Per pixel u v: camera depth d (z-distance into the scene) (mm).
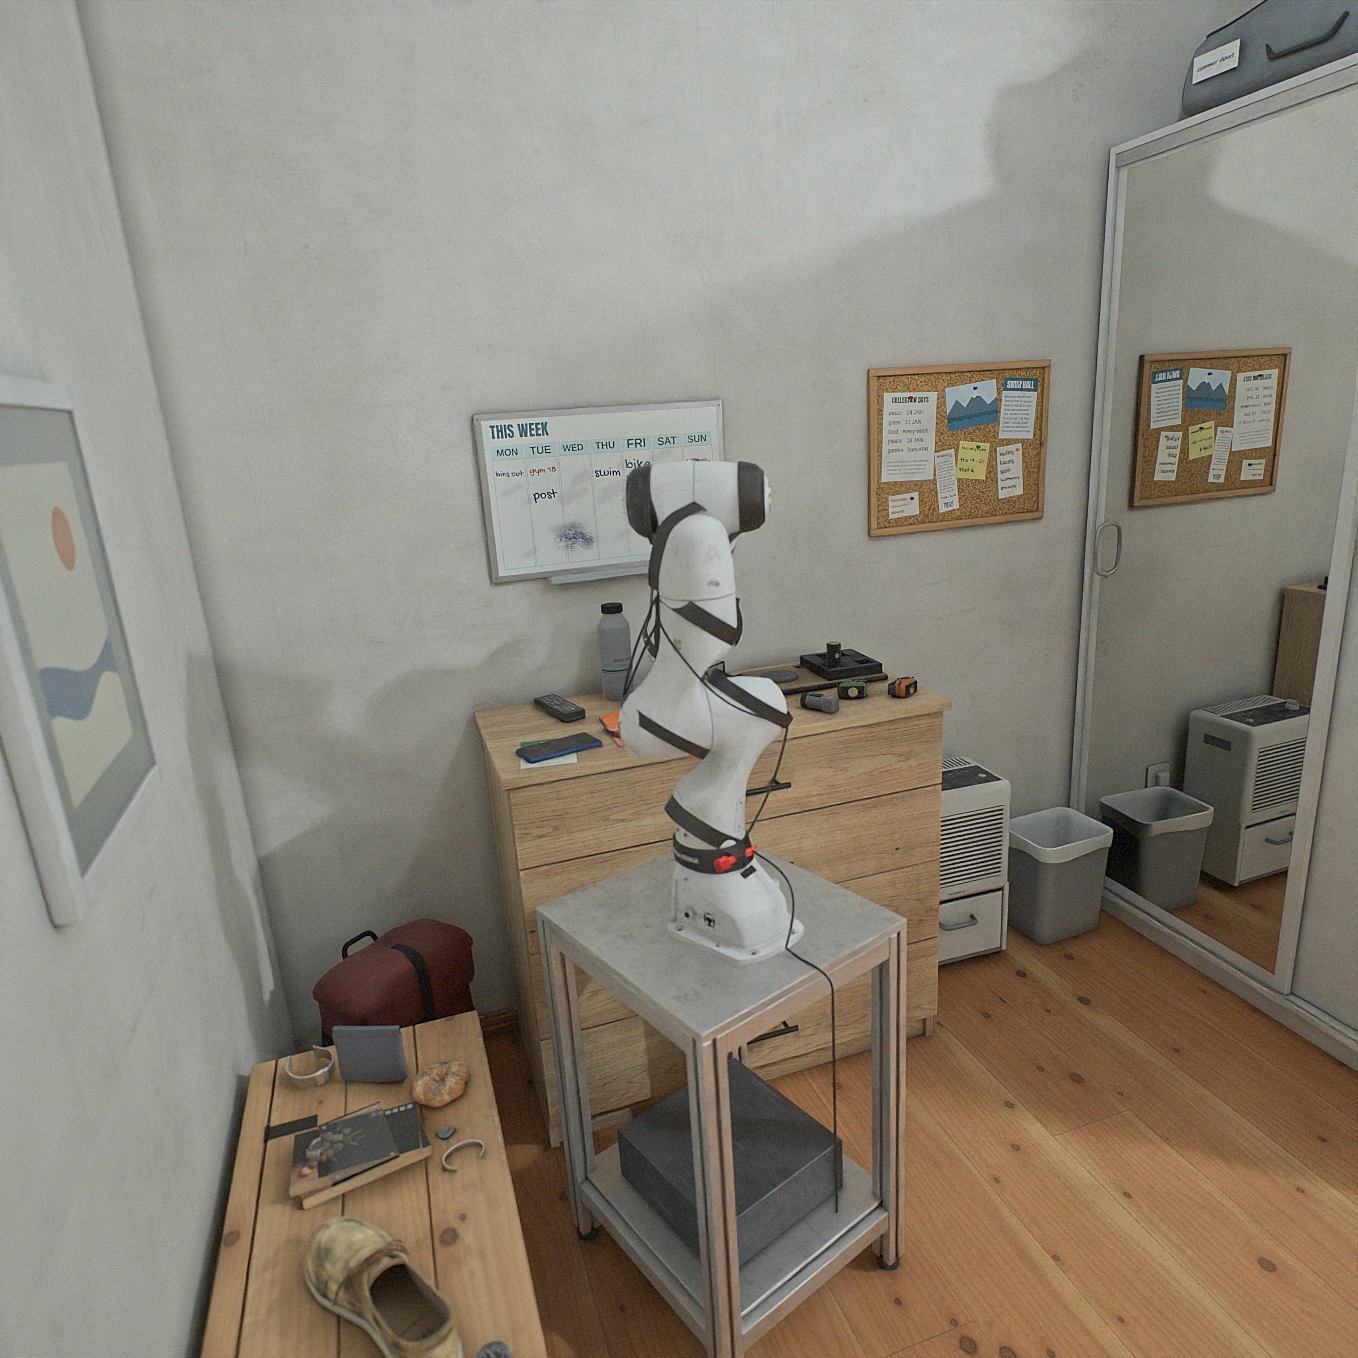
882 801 1940
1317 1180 1719
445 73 1751
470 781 2114
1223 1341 1441
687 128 1916
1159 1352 1431
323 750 1991
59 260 1235
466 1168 1296
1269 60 1881
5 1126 736
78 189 1385
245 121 1669
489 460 1941
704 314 2022
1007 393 2304
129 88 1604
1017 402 2320
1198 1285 1533
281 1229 1215
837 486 2228
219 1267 1165
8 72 1144
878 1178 1552
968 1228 1666
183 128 1643
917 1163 1816
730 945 1358
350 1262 1099
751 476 1304
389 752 2038
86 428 1240
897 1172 1545
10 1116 747
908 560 2343
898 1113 1510
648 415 2025
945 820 2277
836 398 2171
